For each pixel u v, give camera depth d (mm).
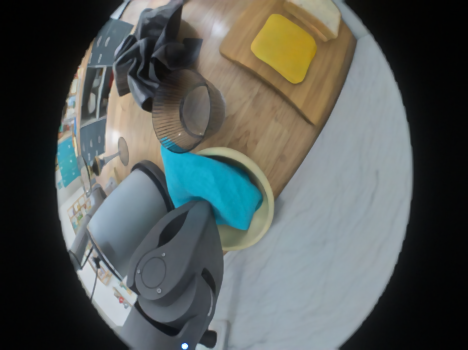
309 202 138
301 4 57
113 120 222
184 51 127
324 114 163
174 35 121
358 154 80
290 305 74
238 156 138
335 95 144
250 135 199
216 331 109
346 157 99
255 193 166
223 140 208
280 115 180
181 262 68
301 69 129
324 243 86
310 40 103
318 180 138
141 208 176
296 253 114
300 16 82
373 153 56
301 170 189
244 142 204
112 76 700
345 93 120
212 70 168
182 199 164
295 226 141
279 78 145
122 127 226
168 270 62
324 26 65
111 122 225
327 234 88
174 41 114
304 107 153
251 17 109
